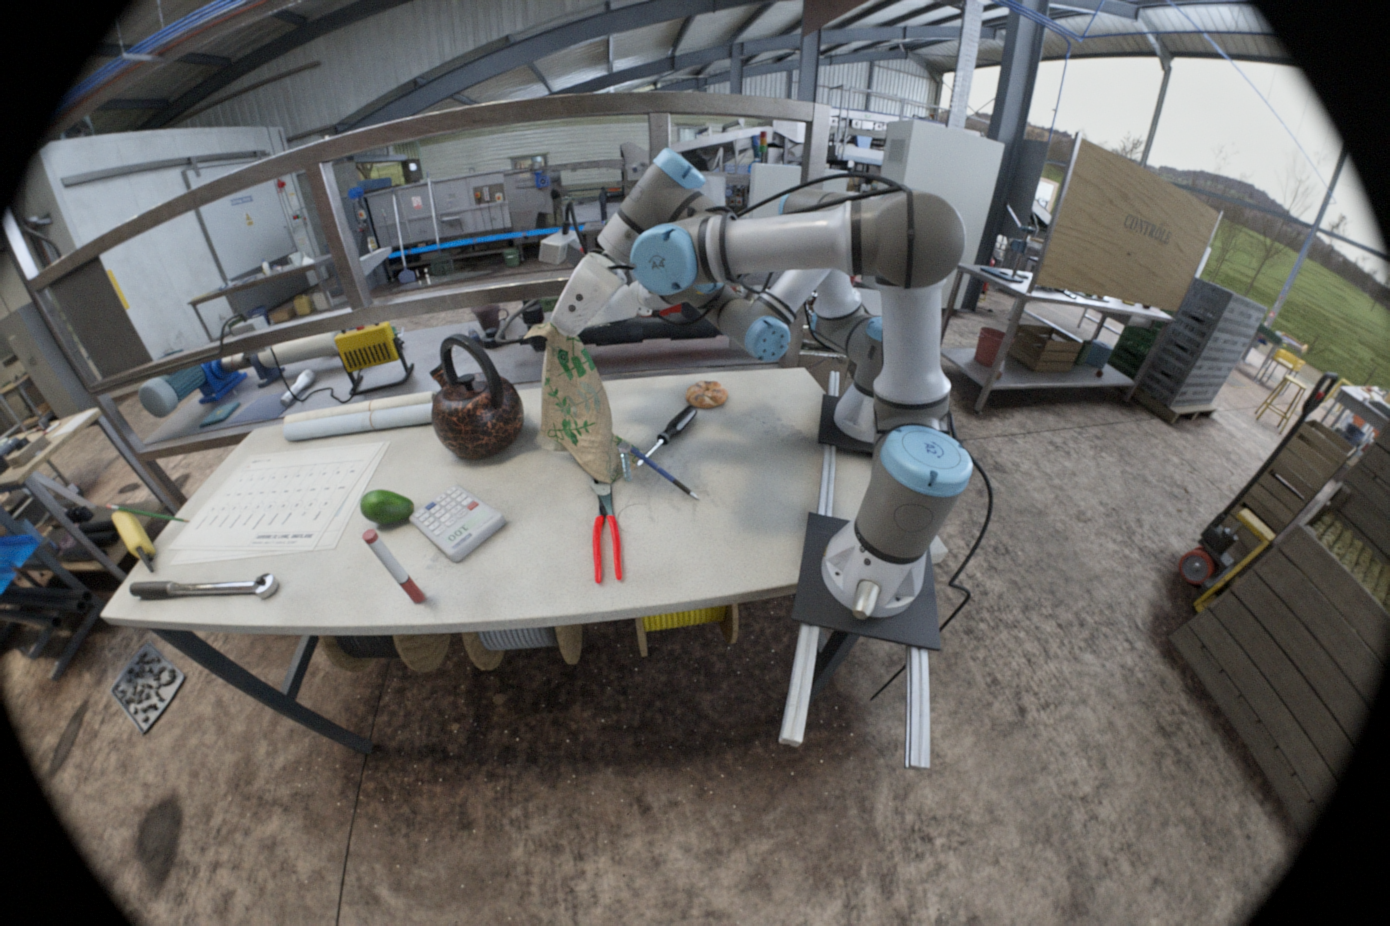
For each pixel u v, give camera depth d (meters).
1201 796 0.675
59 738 0.586
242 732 0.904
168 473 1.977
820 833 0.869
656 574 0.524
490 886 0.738
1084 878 0.631
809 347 1.919
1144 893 0.536
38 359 2.208
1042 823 0.784
